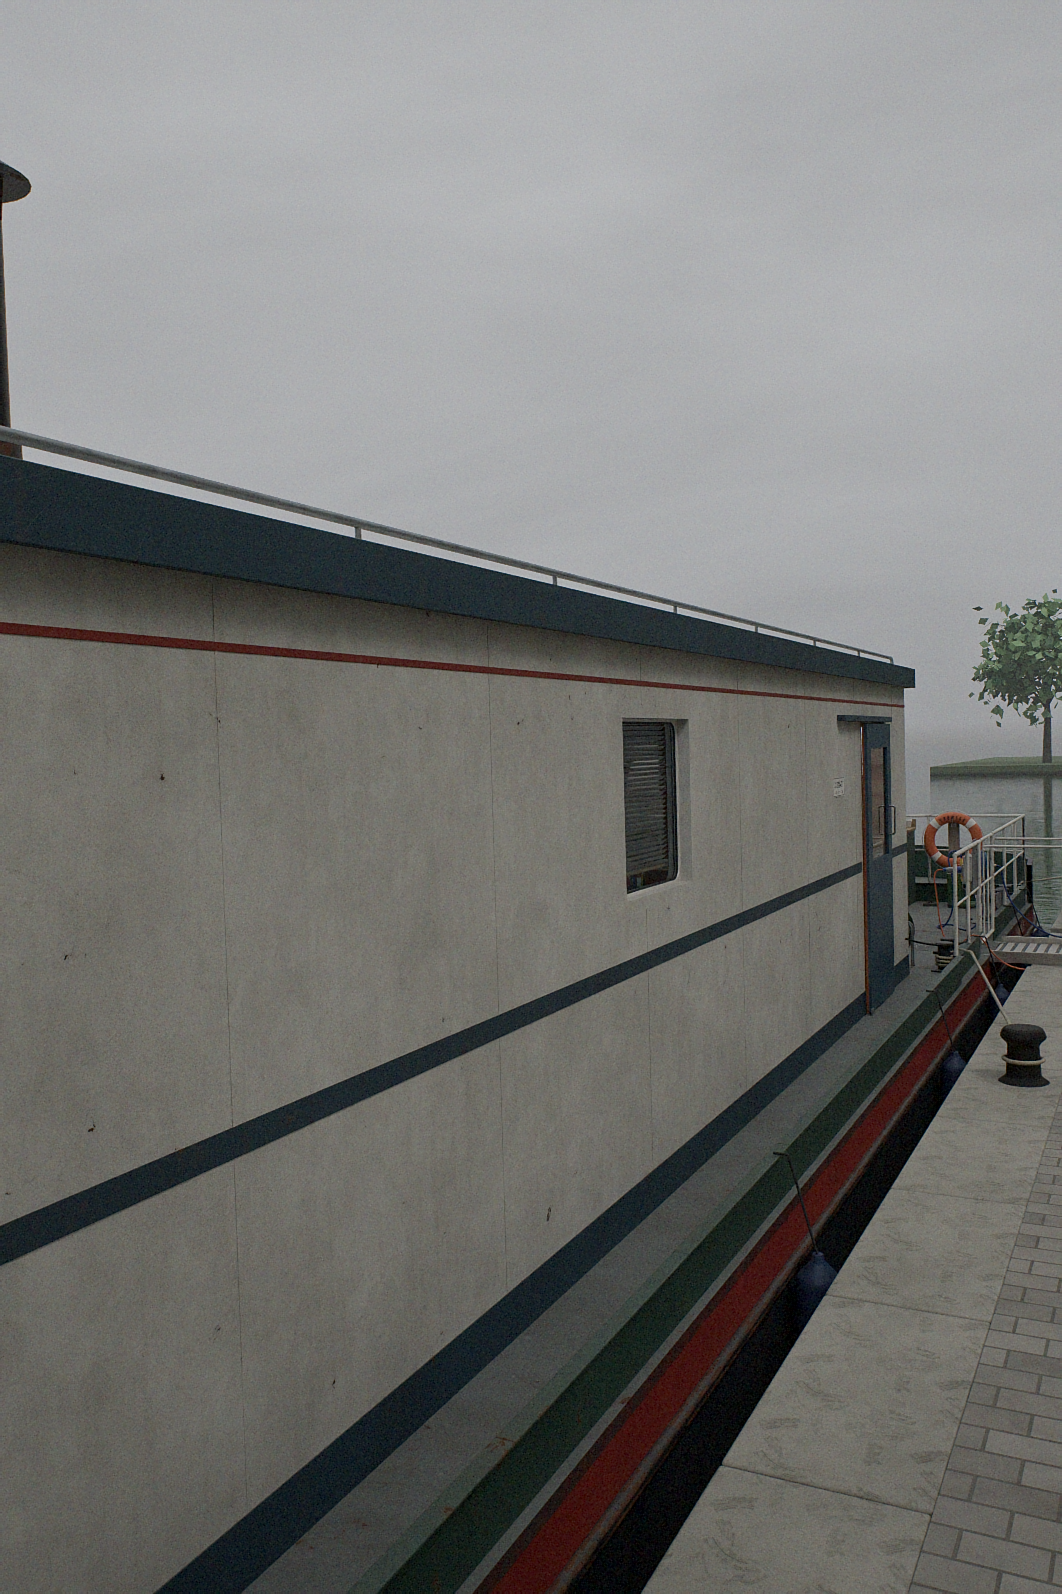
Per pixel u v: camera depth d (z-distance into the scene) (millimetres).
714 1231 4370
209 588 2750
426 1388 3508
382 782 3345
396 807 3405
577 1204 4411
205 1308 2720
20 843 2294
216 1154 2751
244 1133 2834
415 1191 3474
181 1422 2652
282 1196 2957
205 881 2731
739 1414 4491
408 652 3464
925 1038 7888
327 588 3010
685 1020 5398
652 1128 5042
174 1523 2631
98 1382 2449
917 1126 7620
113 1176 2488
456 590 3553
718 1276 4405
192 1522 2679
